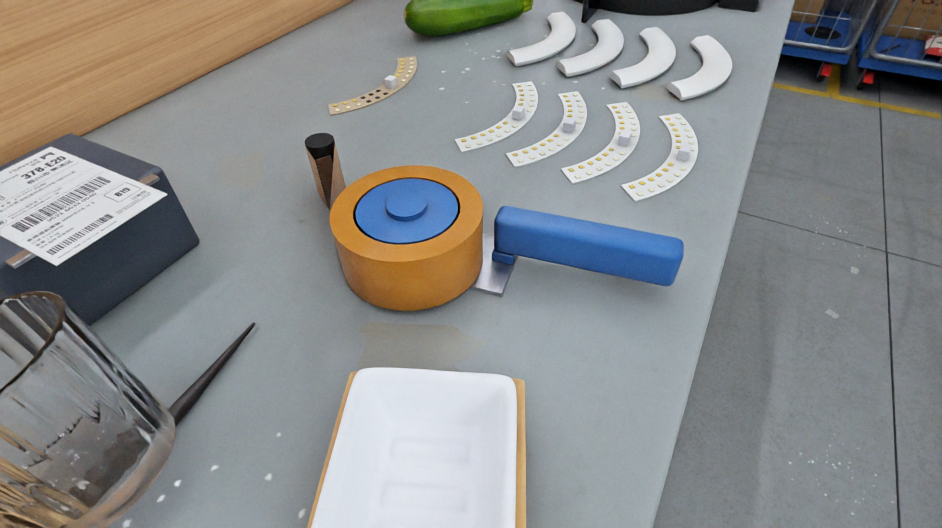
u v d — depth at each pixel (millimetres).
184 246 406
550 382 322
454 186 380
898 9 2221
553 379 324
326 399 316
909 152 1920
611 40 671
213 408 313
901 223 1635
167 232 388
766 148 1955
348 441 246
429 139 529
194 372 332
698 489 1056
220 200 461
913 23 2227
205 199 463
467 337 348
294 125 554
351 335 351
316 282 387
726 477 1073
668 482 1068
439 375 269
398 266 327
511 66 650
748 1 765
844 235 1599
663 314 360
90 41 523
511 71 640
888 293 1433
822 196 1740
